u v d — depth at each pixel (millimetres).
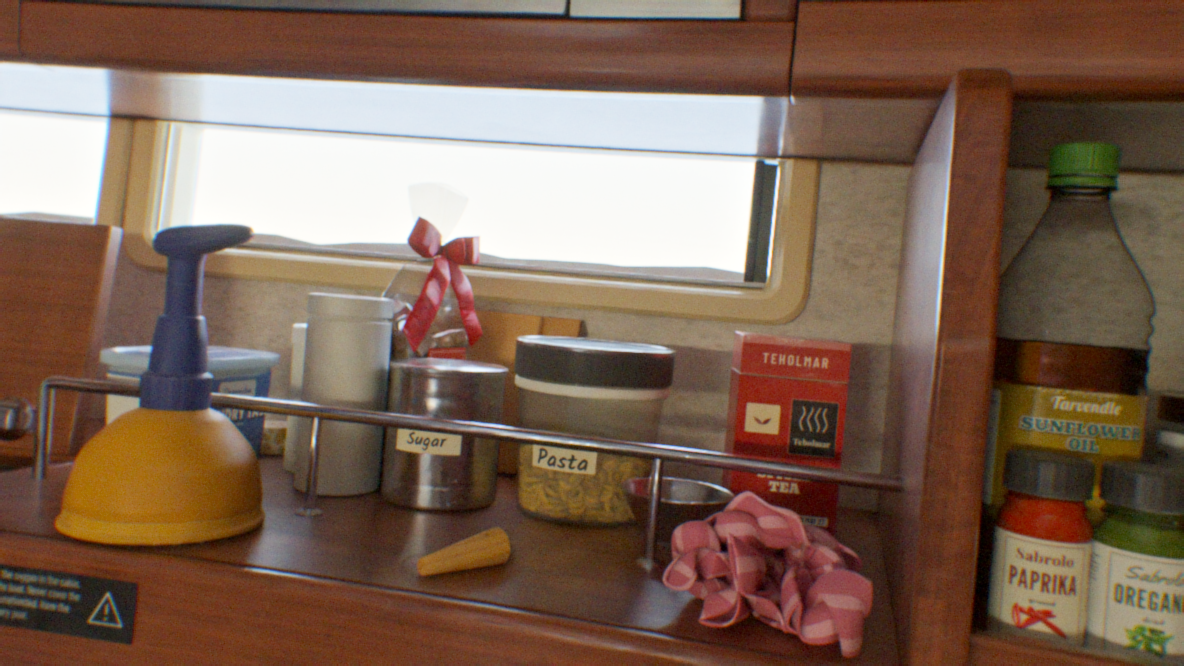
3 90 905
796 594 488
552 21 615
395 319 781
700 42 592
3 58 724
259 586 532
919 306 557
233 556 563
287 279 950
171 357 599
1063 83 544
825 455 690
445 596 522
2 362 817
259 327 966
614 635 486
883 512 735
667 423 883
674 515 632
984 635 467
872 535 746
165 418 591
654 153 906
